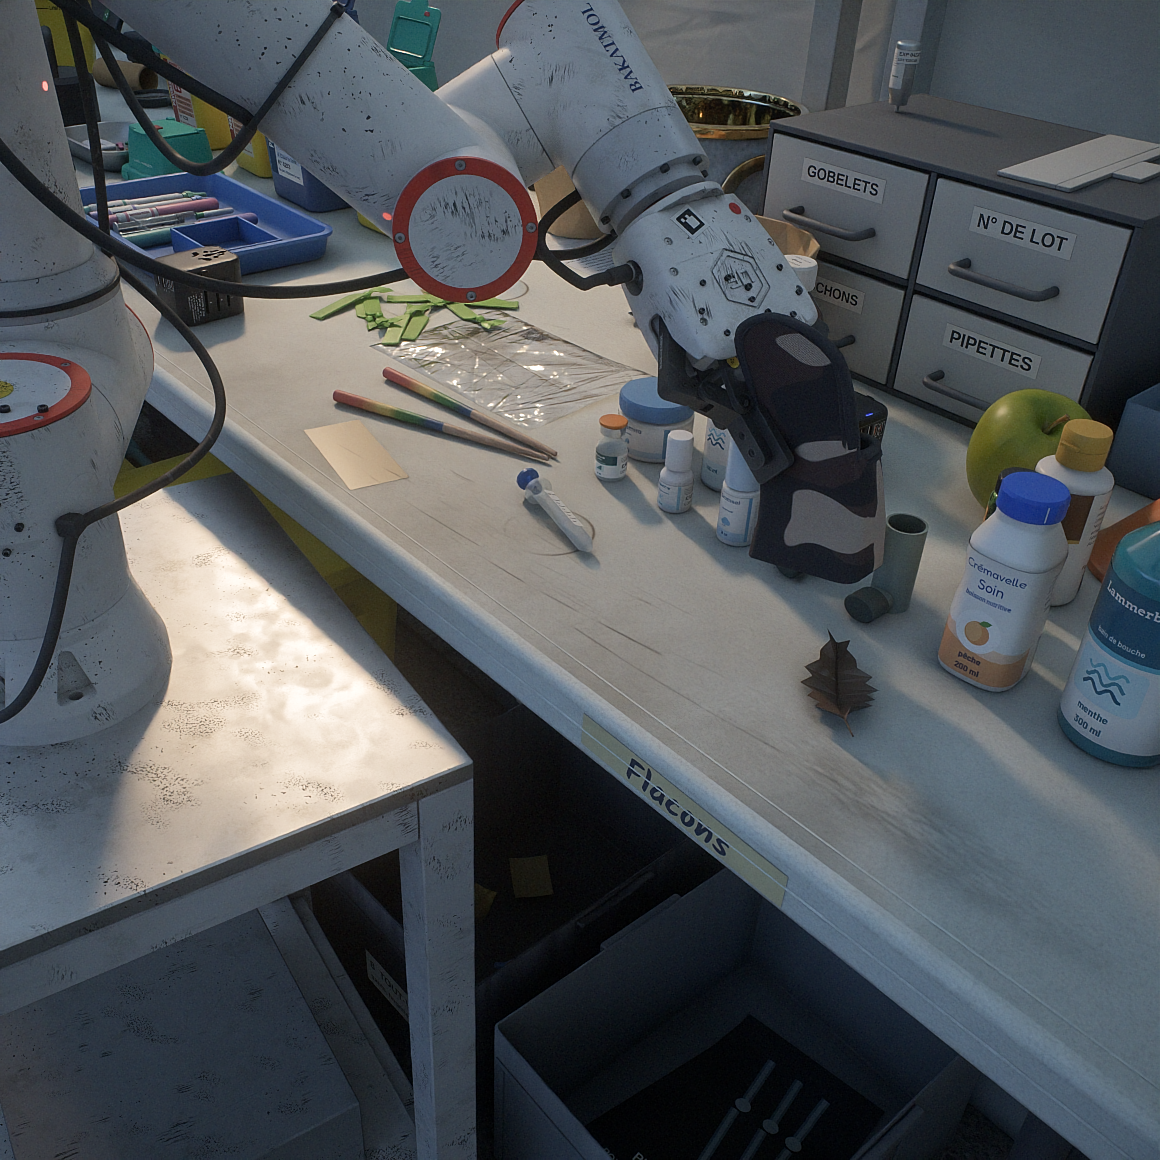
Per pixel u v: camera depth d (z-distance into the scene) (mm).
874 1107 1273
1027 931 558
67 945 640
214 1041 1035
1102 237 871
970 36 1255
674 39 1596
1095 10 1155
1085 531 755
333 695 795
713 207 704
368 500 869
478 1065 1203
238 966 1101
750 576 805
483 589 778
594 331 1164
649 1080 1292
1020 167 942
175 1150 951
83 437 688
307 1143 980
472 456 933
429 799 742
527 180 738
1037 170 937
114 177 1537
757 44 1502
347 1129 1002
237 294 636
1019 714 693
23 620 708
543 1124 1079
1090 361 913
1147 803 635
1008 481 663
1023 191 906
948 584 807
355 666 822
